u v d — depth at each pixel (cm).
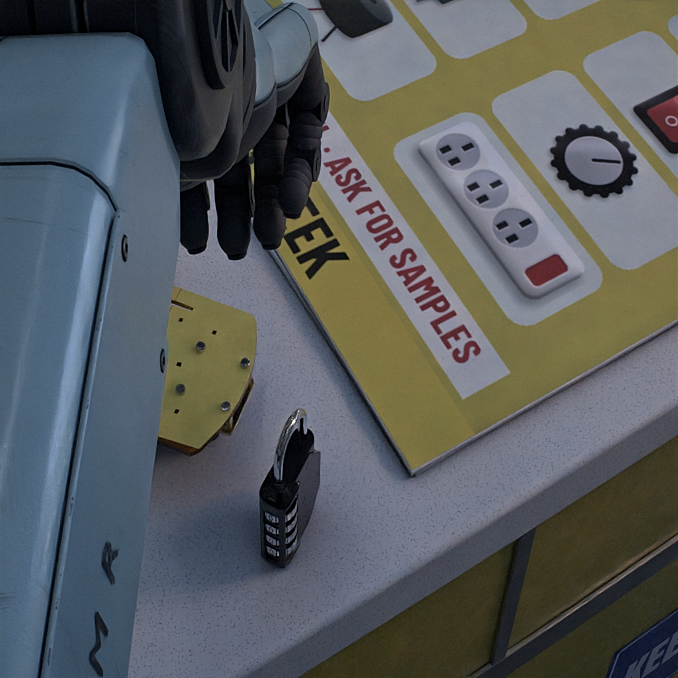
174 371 66.6
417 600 68.8
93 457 21.3
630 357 74.0
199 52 27.3
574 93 85.5
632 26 89.6
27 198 22.2
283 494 61.9
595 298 75.6
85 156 22.7
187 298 69.4
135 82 24.4
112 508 22.5
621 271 76.8
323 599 64.8
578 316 74.8
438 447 69.4
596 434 70.9
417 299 75.2
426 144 82.4
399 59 86.9
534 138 83.0
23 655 18.8
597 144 82.8
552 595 86.3
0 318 21.1
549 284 76.1
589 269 76.8
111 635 22.4
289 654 64.1
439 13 89.7
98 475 21.6
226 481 68.6
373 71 86.1
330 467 69.3
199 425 64.8
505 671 89.2
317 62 47.8
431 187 80.2
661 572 96.8
